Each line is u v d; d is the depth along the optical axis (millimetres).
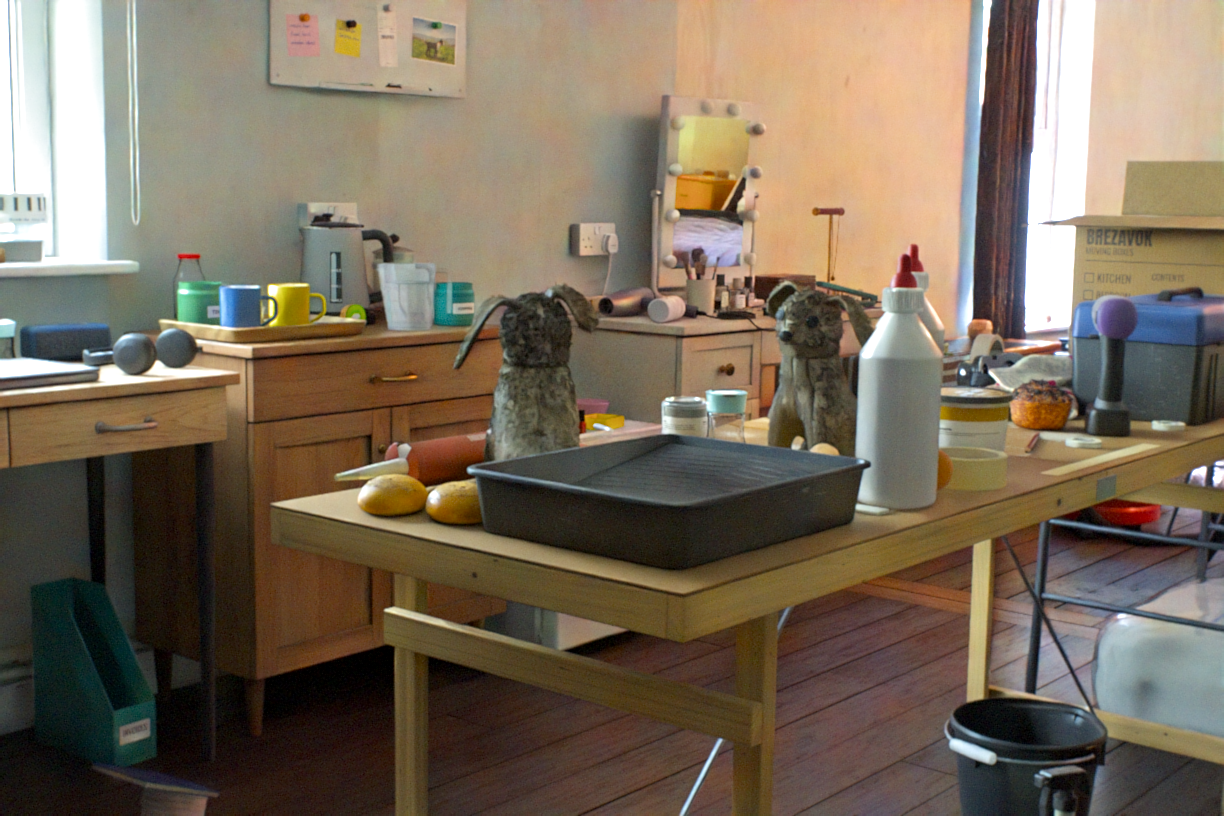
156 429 2805
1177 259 2892
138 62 3241
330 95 3628
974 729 2697
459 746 3115
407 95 3807
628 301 4199
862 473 1653
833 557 1542
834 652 3801
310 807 2798
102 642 3098
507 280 4133
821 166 5219
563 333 1787
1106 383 2296
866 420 1742
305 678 3530
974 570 2961
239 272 3482
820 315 1923
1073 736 2668
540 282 4230
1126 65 7018
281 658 3120
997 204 5906
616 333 4121
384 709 3331
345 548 1641
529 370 1779
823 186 5240
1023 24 5942
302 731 3189
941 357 1736
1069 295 6893
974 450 1937
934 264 5863
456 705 3366
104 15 3172
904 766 3048
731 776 2980
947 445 2013
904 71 5566
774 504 1533
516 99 4094
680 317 4248
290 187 3566
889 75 5491
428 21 3824
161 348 2956
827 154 5239
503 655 1707
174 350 2947
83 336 3054
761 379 5071
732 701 1517
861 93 5364
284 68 3512
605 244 4347
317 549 1670
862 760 3076
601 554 1489
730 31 4767
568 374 1808
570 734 3196
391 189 3797
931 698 3464
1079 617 4159
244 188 3471
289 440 3083
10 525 3122
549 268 4252
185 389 2829
